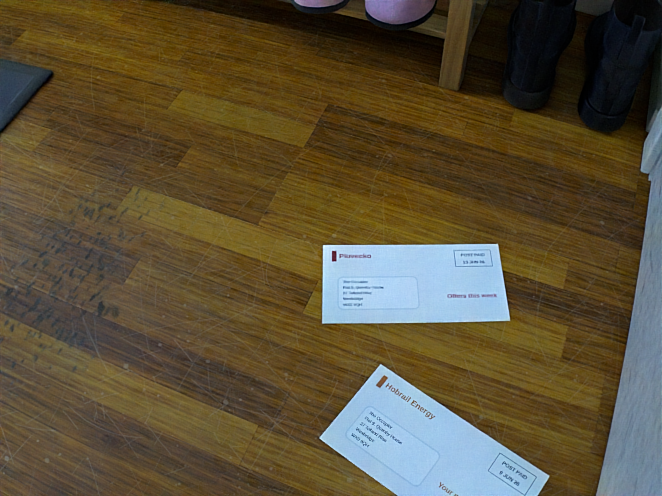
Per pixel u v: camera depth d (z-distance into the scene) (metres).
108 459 0.689
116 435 0.705
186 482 0.675
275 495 0.668
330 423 0.713
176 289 0.814
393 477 0.675
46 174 0.928
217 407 0.725
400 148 0.944
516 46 0.930
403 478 0.675
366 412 0.718
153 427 0.711
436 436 0.700
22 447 0.695
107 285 0.818
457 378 0.741
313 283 0.817
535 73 0.929
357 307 0.795
